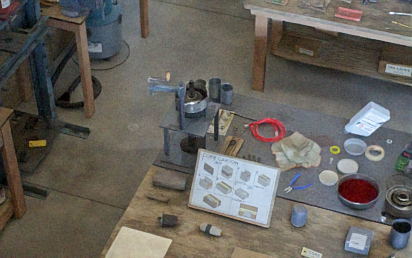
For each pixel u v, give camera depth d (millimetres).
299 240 4463
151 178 4795
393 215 4554
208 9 7515
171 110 4808
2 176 5898
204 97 4780
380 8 6021
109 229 5648
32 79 6672
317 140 5023
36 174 6022
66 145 6240
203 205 4609
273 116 5179
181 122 4644
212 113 4789
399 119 6448
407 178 4794
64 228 5654
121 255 4389
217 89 5251
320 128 5100
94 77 6751
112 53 6894
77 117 6466
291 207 4633
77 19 5855
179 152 4940
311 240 4463
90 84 6308
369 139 5029
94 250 5517
